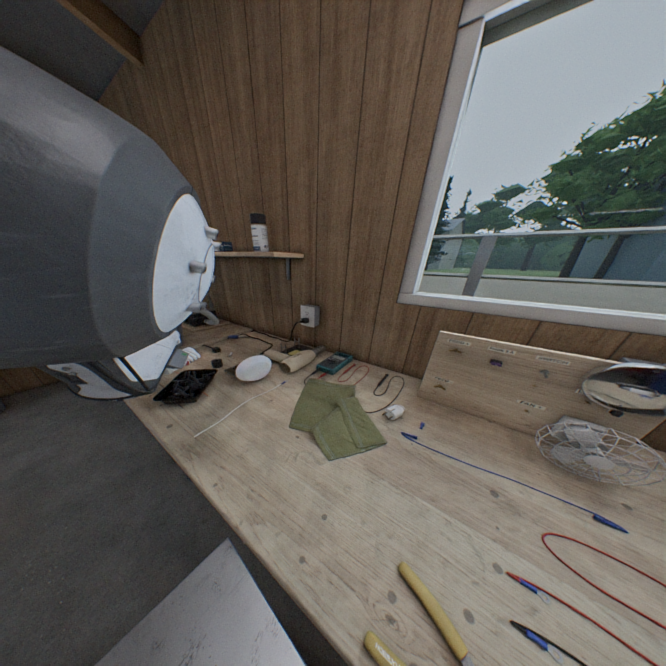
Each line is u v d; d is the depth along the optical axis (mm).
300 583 264
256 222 750
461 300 590
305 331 990
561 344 500
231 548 317
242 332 1183
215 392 638
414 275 638
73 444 1238
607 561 292
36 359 50
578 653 221
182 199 60
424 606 247
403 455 445
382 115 522
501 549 301
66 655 586
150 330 62
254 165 790
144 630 246
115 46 850
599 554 299
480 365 510
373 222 631
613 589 267
